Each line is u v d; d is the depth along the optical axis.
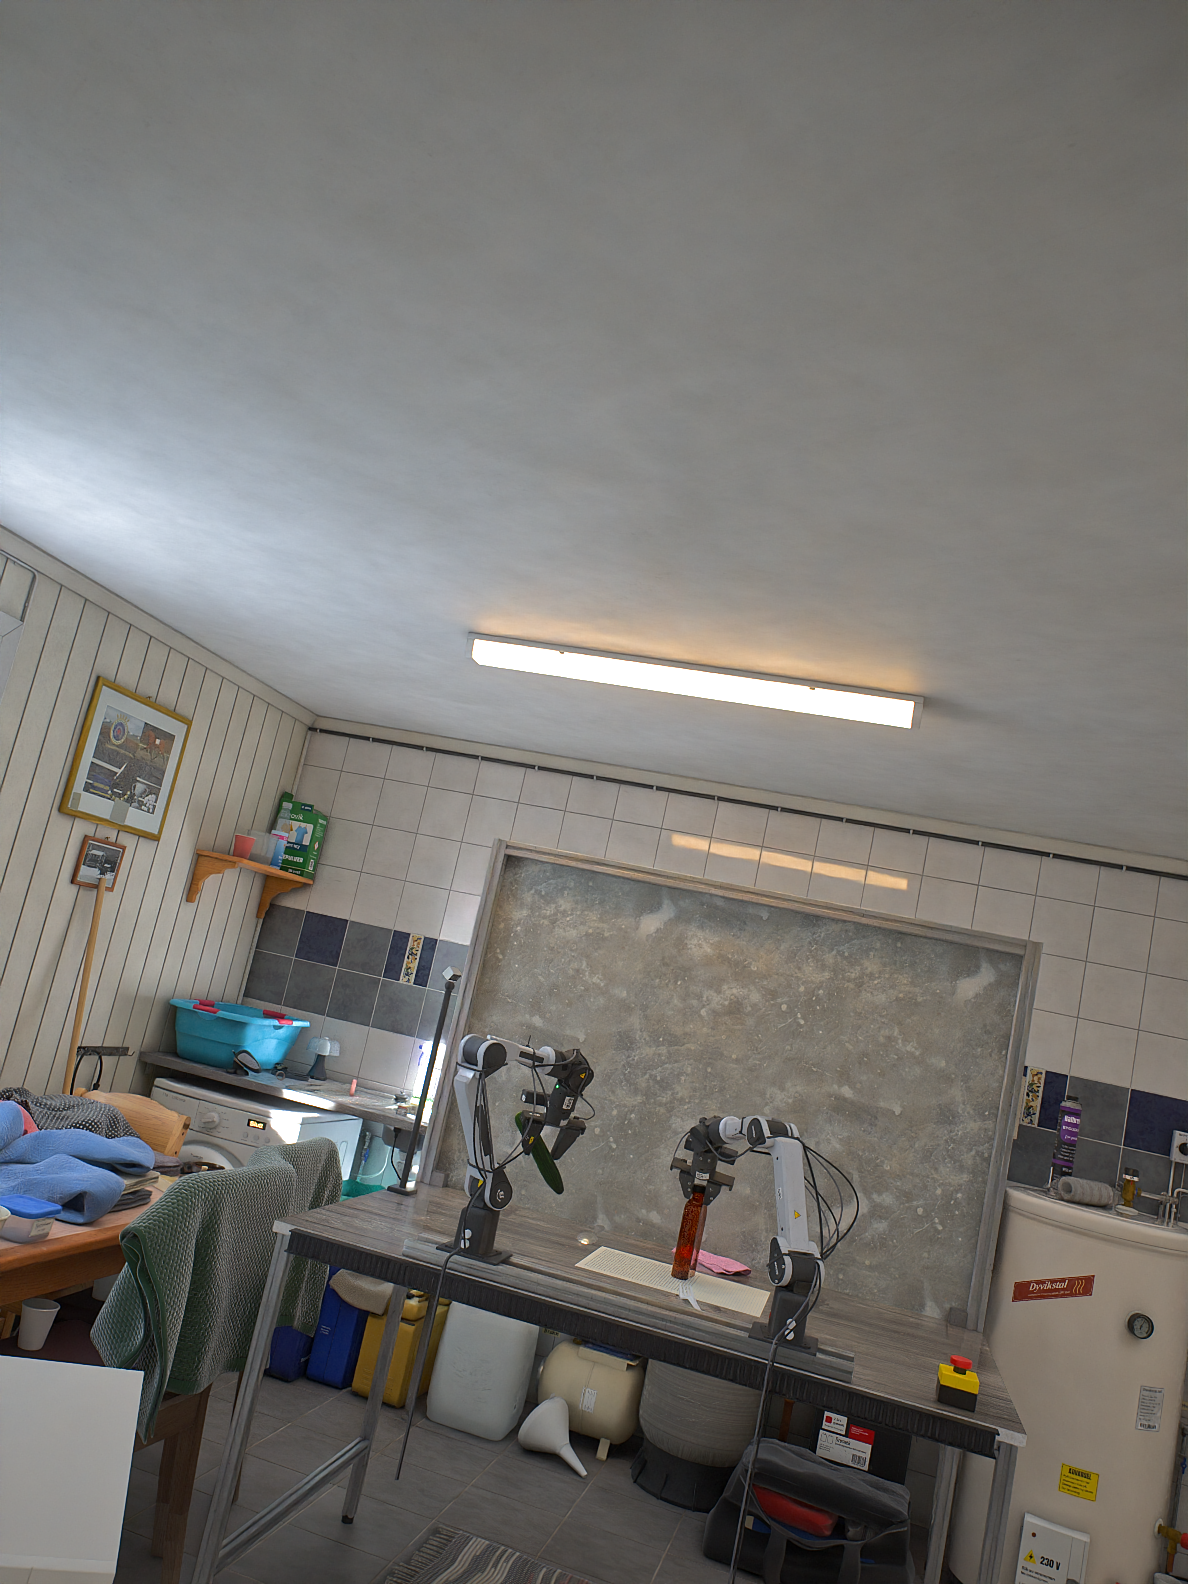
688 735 4.128
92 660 3.923
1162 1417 3.532
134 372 2.224
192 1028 4.549
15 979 3.827
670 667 3.295
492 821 5.037
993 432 1.782
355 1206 2.900
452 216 1.552
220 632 4.133
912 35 1.126
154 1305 2.377
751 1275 3.118
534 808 5.006
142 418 2.430
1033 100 1.170
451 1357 4.123
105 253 1.830
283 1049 4.857
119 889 4.247
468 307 1.757
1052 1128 4.310
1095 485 1.869
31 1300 2.744
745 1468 3.593
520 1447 4.055
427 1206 3.086
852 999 3.299
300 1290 3.273
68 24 1.357
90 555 3.526
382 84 1.343
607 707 3.984
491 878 3.546
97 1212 2.837
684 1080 3.347
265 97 1.406
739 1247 3.230
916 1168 3.180
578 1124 2.760
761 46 1.177
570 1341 4.306
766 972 3.361
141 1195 3.123
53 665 3.759
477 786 5.085
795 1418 4.308
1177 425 1.660
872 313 1.561
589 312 1.701
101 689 3.968
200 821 4.645
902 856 4.625
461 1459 3.849
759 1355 2.351
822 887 4.670
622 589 2.813
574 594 2.924
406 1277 2.479
